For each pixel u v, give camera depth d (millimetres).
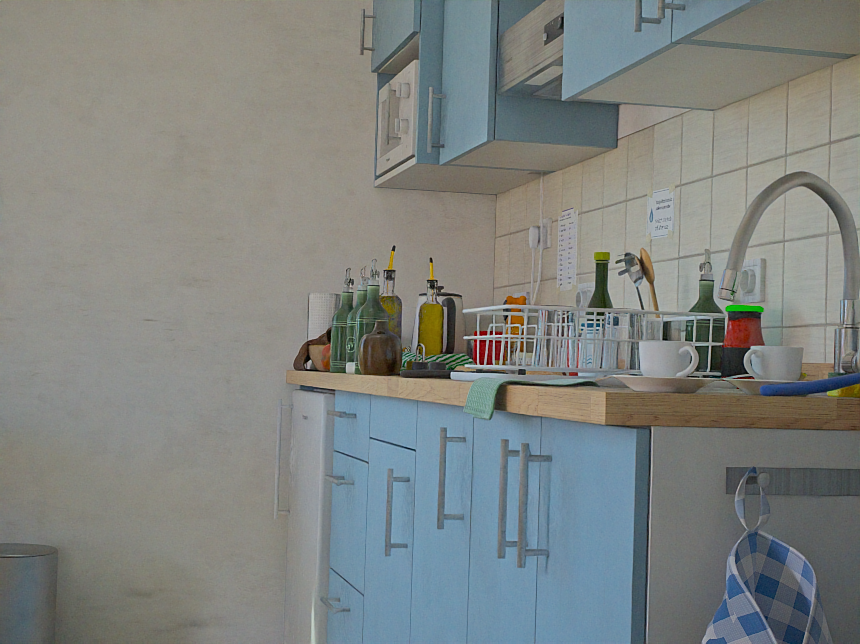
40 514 3988
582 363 2523
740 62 2397
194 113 4119
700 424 1665
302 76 4197
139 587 4047
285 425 4159
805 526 1696
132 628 4040
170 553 4070
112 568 4031
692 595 1660
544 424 1973
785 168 2546
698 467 1665
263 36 4172
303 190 4189
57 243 4017
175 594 4071
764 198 2170
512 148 3408
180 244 4099
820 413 1703
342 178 4218
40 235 4007
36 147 4010
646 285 3147
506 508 2017
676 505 1658
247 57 4160
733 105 2758
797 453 1696
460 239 4300
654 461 1653
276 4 4184
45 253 4009
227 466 4115
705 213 2863
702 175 2884
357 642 3186
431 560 2561
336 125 4218
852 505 1712
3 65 3995
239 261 4139
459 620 2362
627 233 3270
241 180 4146
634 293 3214
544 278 3845
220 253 4126
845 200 2337
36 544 3922
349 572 3310
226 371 4122
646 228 3161
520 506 1925
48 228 4013
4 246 3983
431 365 2870
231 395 4123
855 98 2320
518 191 4107
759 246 2630
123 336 4054
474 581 2283
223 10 4146
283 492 4152
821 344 2394
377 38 4165
